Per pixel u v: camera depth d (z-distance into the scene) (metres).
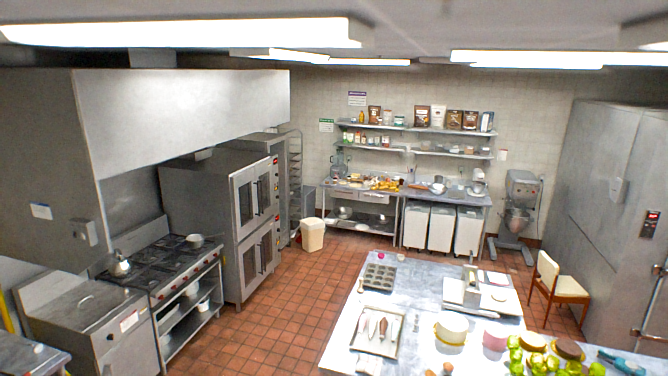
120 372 2.555
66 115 1.747
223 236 3.580
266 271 4.260
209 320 3.755
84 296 2.665
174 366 3.168
